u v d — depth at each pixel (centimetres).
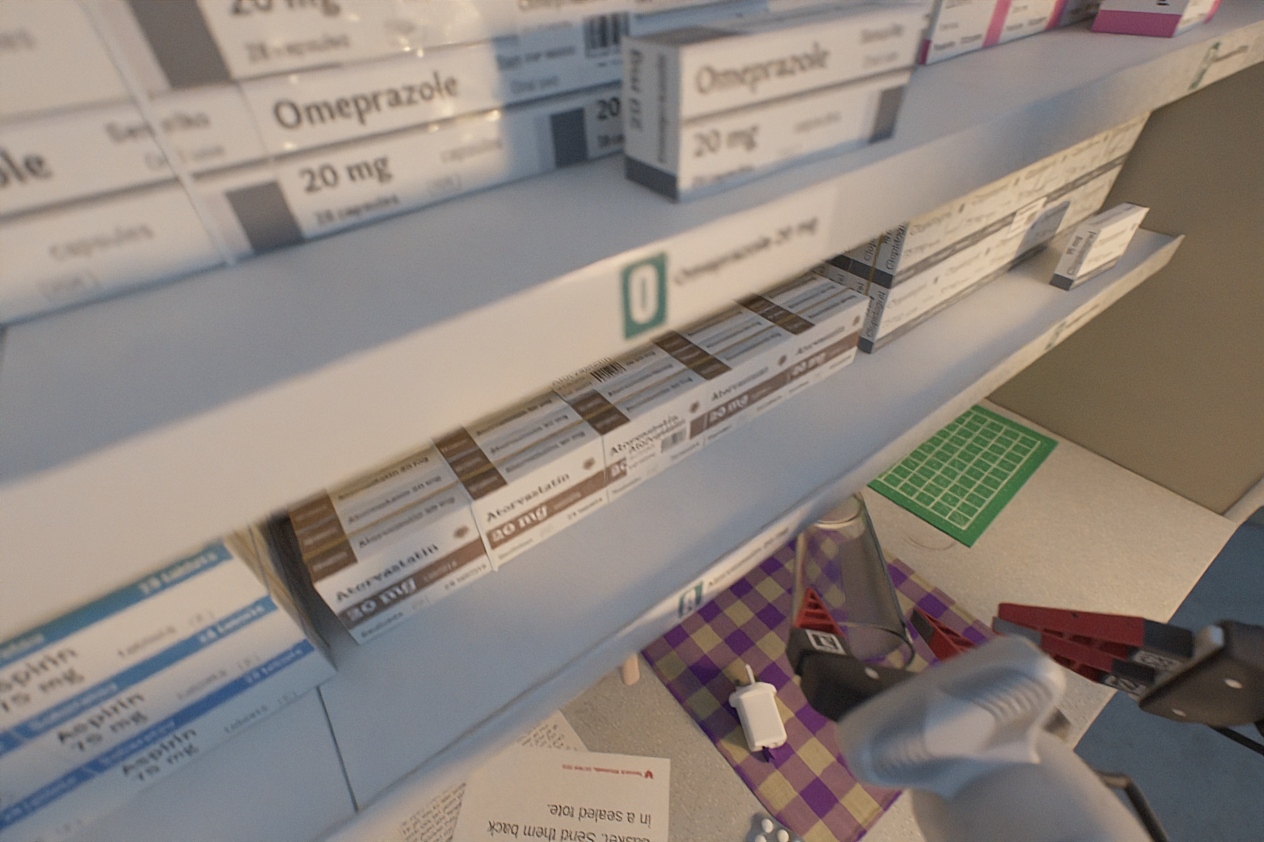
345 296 18.9
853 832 53.9
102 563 14.2
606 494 42.0
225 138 19.2
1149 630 33.6
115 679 25.4
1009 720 22.0
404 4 20.1
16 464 13.5
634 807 56.3
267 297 19.1
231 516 15.6
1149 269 67.6
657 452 42.8
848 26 22.9
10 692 22.9
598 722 62.6
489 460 37.0
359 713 32.3
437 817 56.6
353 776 29.9
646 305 20.8
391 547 32.4
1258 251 65.2
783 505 41.9
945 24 38.6
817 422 48.4
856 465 43.8
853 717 24.2
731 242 21.7
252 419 14.5
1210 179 65.8
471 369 17.7
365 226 23.3
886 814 54.9
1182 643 32.7
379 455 17.4
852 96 25.2
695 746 60.3
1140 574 72.5
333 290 19.3
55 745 25.3
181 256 20.2
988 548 76.6
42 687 23.6
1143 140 69.0
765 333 46.2
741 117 22.5
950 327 57.9
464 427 39.5
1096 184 67.7
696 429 44.4
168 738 28.9
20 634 22.0
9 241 17.5
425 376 16.9
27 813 26.3
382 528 33.2
